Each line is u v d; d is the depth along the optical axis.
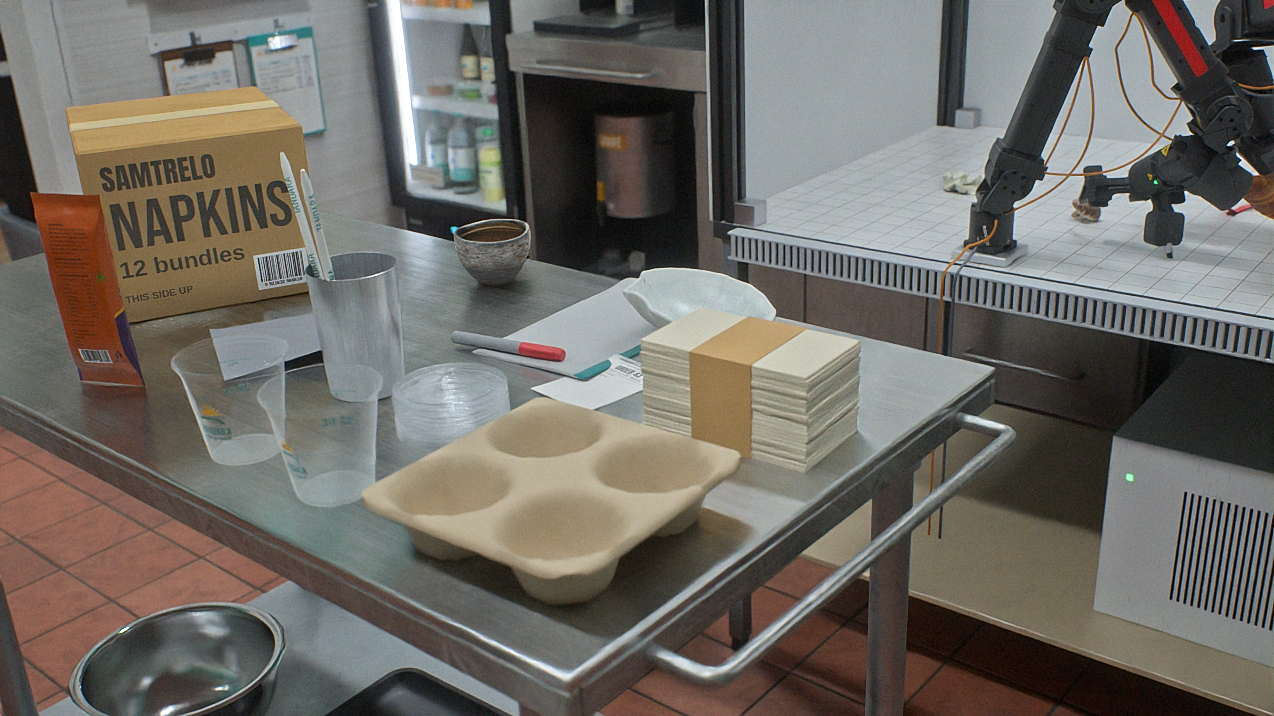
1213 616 1.866
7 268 1.641
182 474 1.068
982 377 1.190
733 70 1.903
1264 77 1.714
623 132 3.625
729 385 1.038
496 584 0.889
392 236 1.705
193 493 1.039
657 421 1.102
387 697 1.797
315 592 0.956
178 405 1.204
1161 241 1.748
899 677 1.330
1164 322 1.586
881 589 1.288
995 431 1.134
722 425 1.057
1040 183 2.142
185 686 1.822
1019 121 1.692
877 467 1.056
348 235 1.718
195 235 1.419
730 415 1.049
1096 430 2.574
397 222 4.267
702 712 2.151
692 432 1.080
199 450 1.111
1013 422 2.625
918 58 2.464
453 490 0.974
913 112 2.495
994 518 2.264
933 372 1.203
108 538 2.791
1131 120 2.381
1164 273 1.693
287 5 3.760
